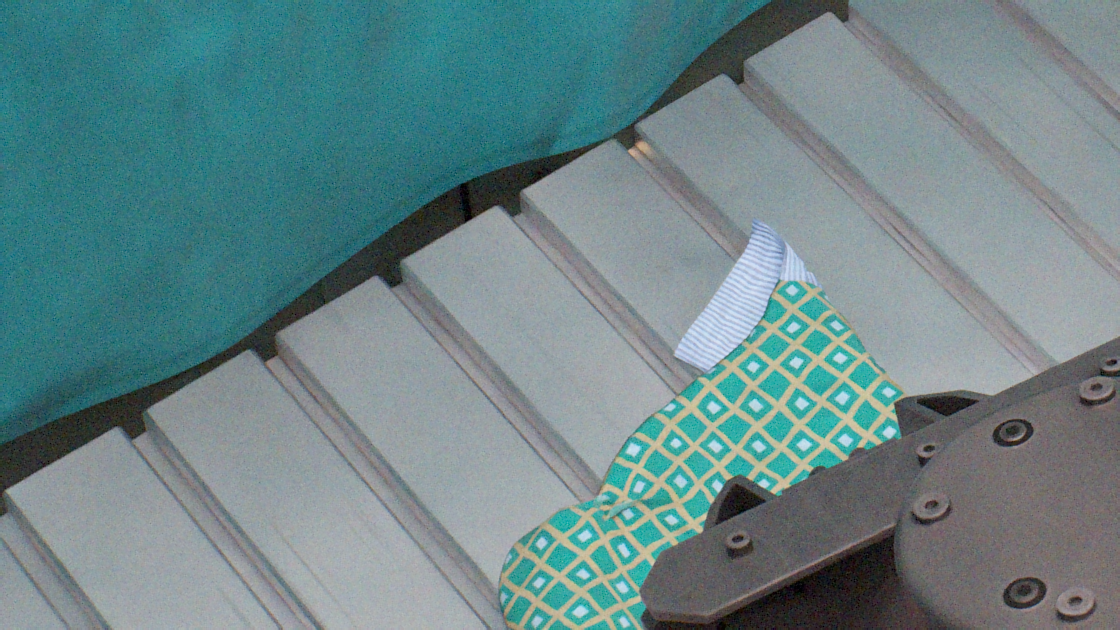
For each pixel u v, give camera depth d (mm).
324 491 1107
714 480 1109
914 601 484
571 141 1207
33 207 1048
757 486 631
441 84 1154
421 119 1159
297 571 1086
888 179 1206
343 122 1124
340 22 1092
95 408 1299
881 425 1121
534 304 1162
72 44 1007
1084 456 500
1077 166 1213
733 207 1194
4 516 1112
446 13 1131
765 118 1224
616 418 1130
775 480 1112
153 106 1044
